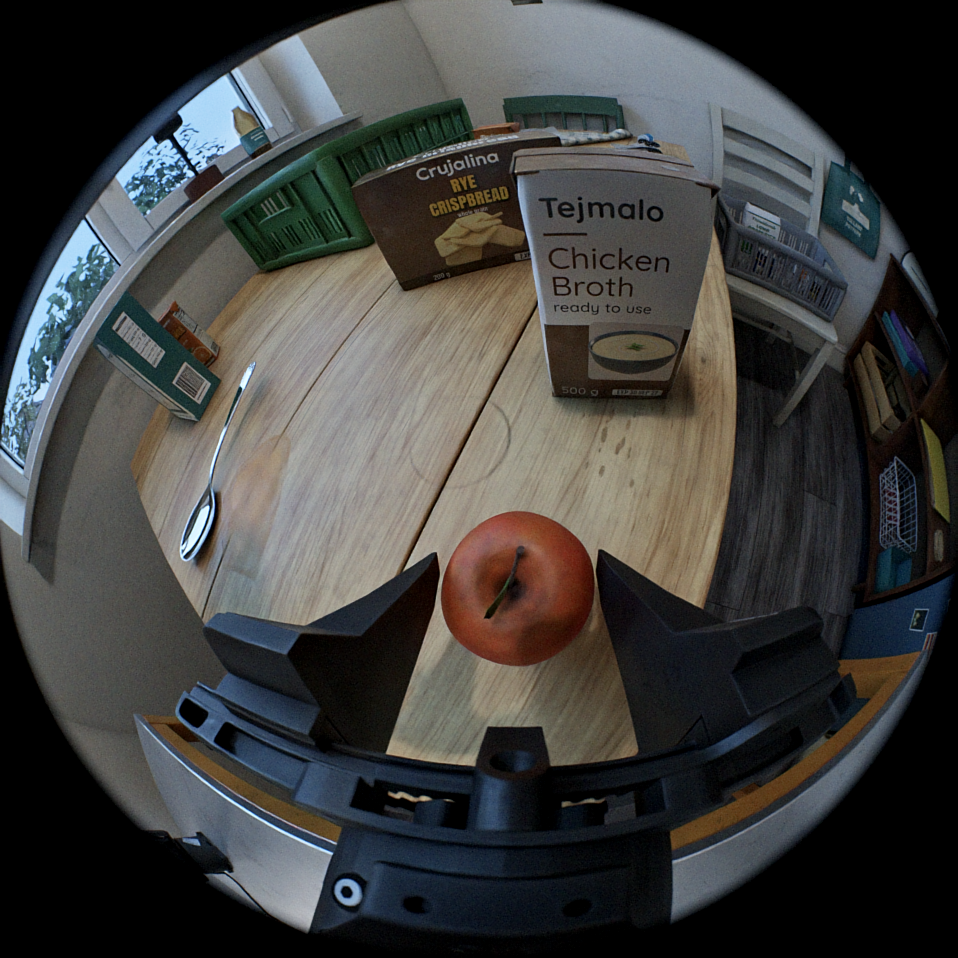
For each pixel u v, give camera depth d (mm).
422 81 483
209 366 362
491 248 246
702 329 190
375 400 230
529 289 241
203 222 337
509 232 232
